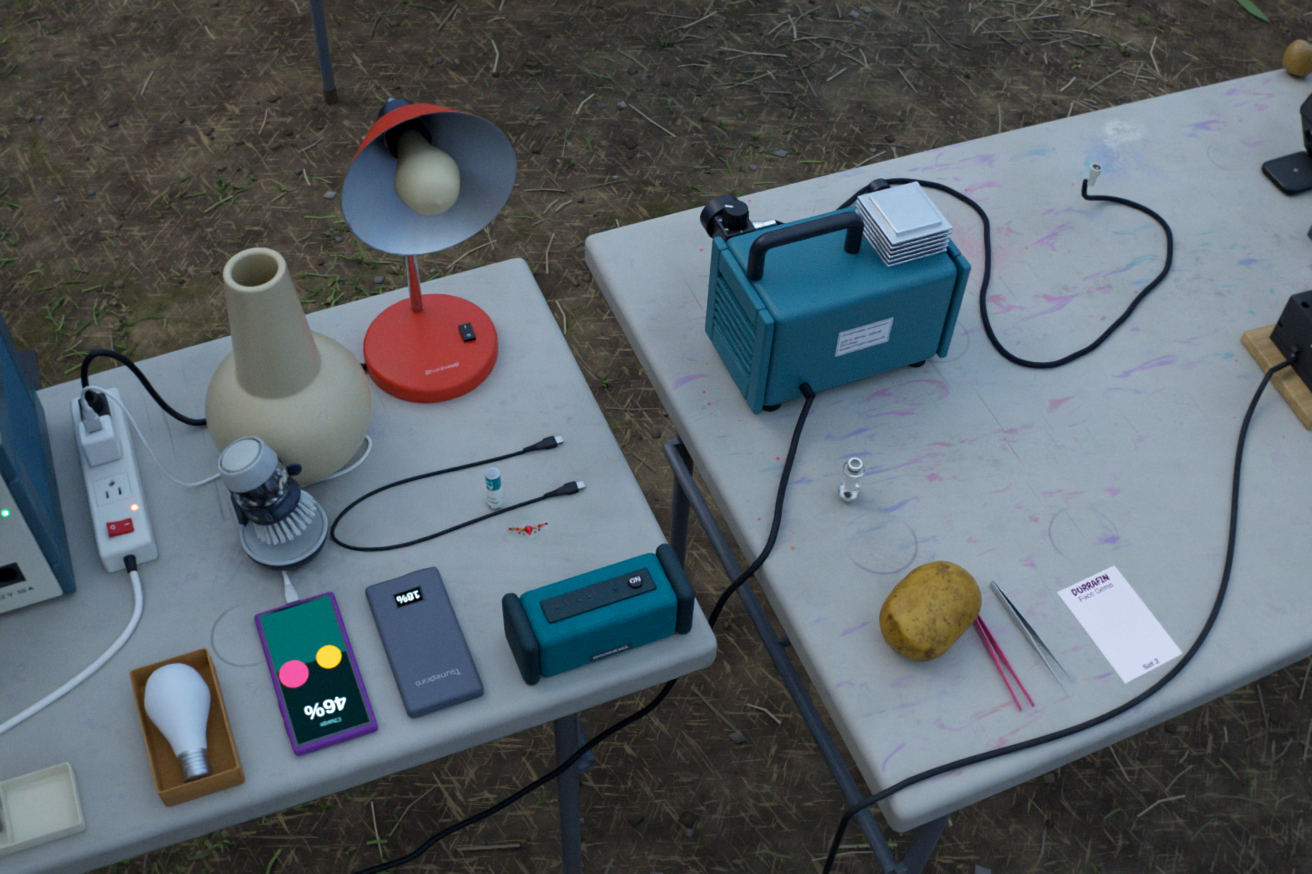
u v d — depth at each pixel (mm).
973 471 1416
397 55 3004
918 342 1450
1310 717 2078
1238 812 1980
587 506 1377
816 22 3118
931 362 1504
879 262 1384
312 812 1951
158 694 1171
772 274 1369
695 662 1295
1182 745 2048
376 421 1434
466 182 1269
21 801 1164
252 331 1235
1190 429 1458
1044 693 1262
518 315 1528
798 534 1363
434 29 3064
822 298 1352
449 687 1234
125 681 1242
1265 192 1699
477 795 1977
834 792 1994
